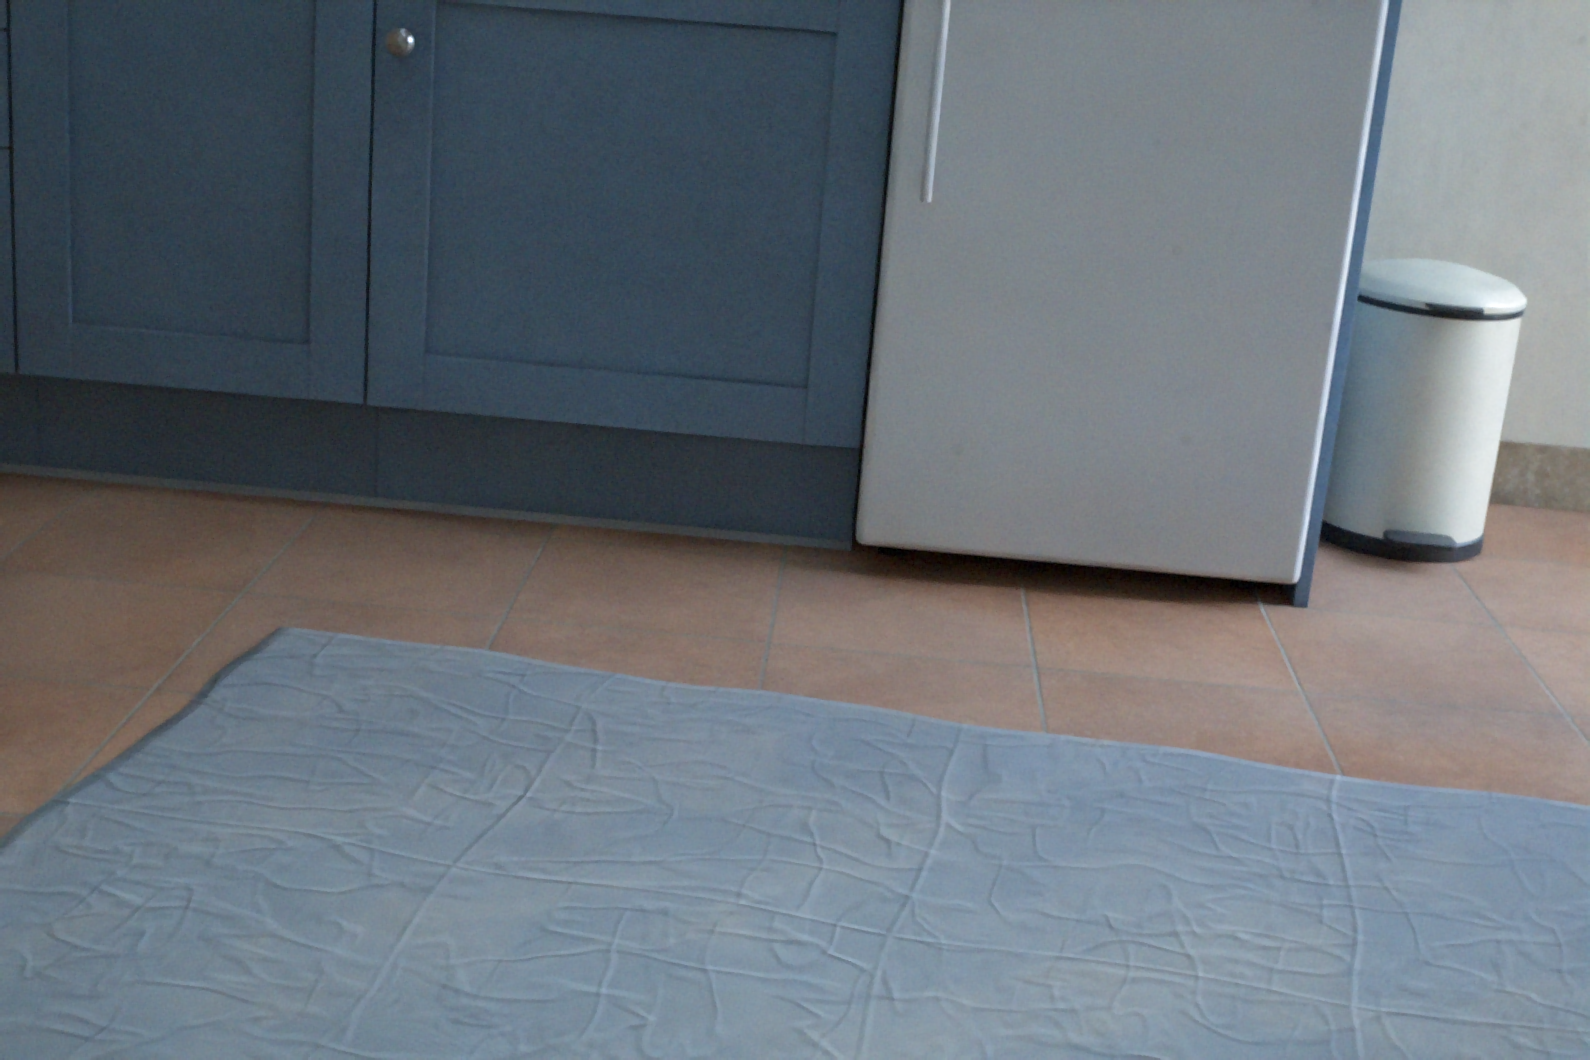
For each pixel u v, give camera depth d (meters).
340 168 2.532
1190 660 2.407
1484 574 2.814
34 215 2.571
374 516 2.683
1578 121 3.005
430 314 2.586
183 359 2.614
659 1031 1.555
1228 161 2.425
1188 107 2.410
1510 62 2.987
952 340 2.507
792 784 1.995
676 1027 1.562
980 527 2.573
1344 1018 1.648
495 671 2.207
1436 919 1.824
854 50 2.454
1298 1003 1.666
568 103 2.500
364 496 2.721
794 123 2.491
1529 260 3.068
